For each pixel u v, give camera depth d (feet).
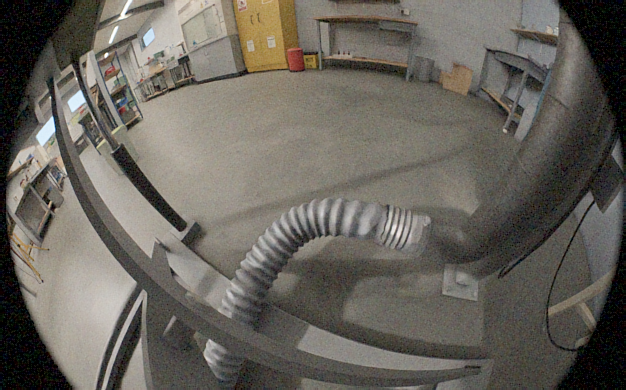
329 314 1.382
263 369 1.044
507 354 0.632
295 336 1.155
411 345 1.089
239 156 3.033
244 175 2.672
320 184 2.430
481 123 3.812
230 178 2.655
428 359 0.877
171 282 0.379
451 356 0.906
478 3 2.555
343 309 1.403
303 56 7.408
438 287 1.399
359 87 5.362
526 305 0.888
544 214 0.481
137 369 0.695
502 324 0.903
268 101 4.882
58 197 2.863
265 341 0.412
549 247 1.186
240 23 6.710
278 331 1.183
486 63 4.624
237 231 2.013
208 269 1.549
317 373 0.336
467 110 4.424
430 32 5.159
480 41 4.023
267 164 2.803
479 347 0.855
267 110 4.372
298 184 2.457
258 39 7.358
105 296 1.203
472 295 1.228
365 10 5.639
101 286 1.286
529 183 0.446
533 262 1.186
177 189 2.607
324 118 3.760
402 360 0.926
